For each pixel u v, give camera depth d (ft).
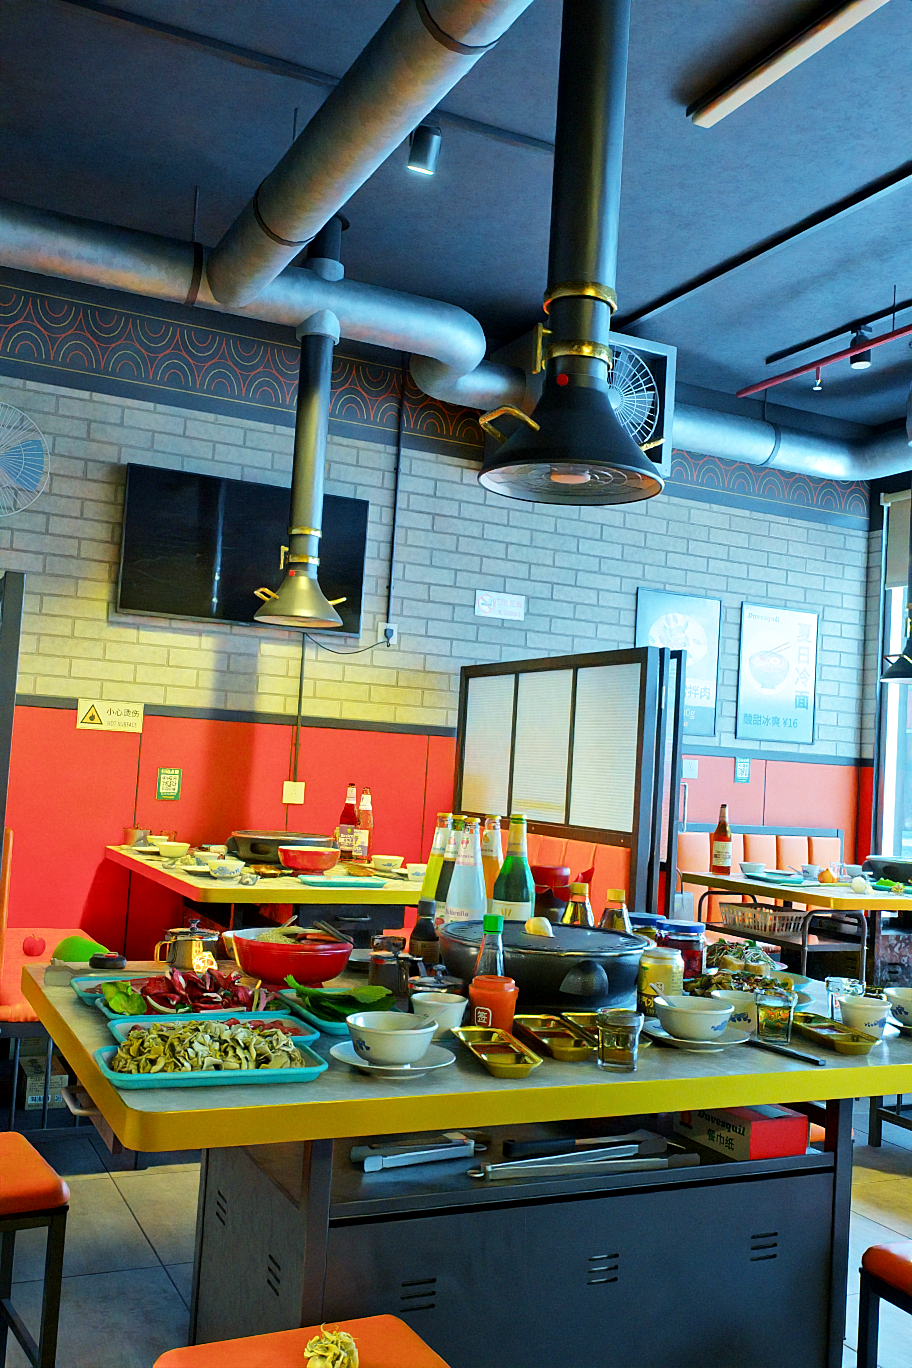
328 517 16.631
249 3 10.367
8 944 13.399
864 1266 6.140
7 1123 10.938
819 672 20.548
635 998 6.497
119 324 15.731
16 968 11.997
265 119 12.235
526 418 6.384
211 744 16.089
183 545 15.772
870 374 18.603
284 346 16.673
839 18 9.792
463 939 6.180
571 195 6.635
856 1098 14.960
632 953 6.147
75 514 15.431
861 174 12.612
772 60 10.465
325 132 10.148
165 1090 4.418
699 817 19.402
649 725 13.363
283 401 16.645
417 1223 5.300
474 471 17.865
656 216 13.825
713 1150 6.411
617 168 6.704
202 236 15.089
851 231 13.905
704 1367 5.918
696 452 18.595
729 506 19.831
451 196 13.640
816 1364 6.211
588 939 6.459
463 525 17.763
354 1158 5.874
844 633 20.796
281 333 16.663
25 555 15.160
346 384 17.044
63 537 15.369
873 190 12.863
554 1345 5.570
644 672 13.406
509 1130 6.550
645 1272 5.790
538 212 13.902
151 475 15.622
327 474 16.898
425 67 8.826
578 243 6.600
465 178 13.206
